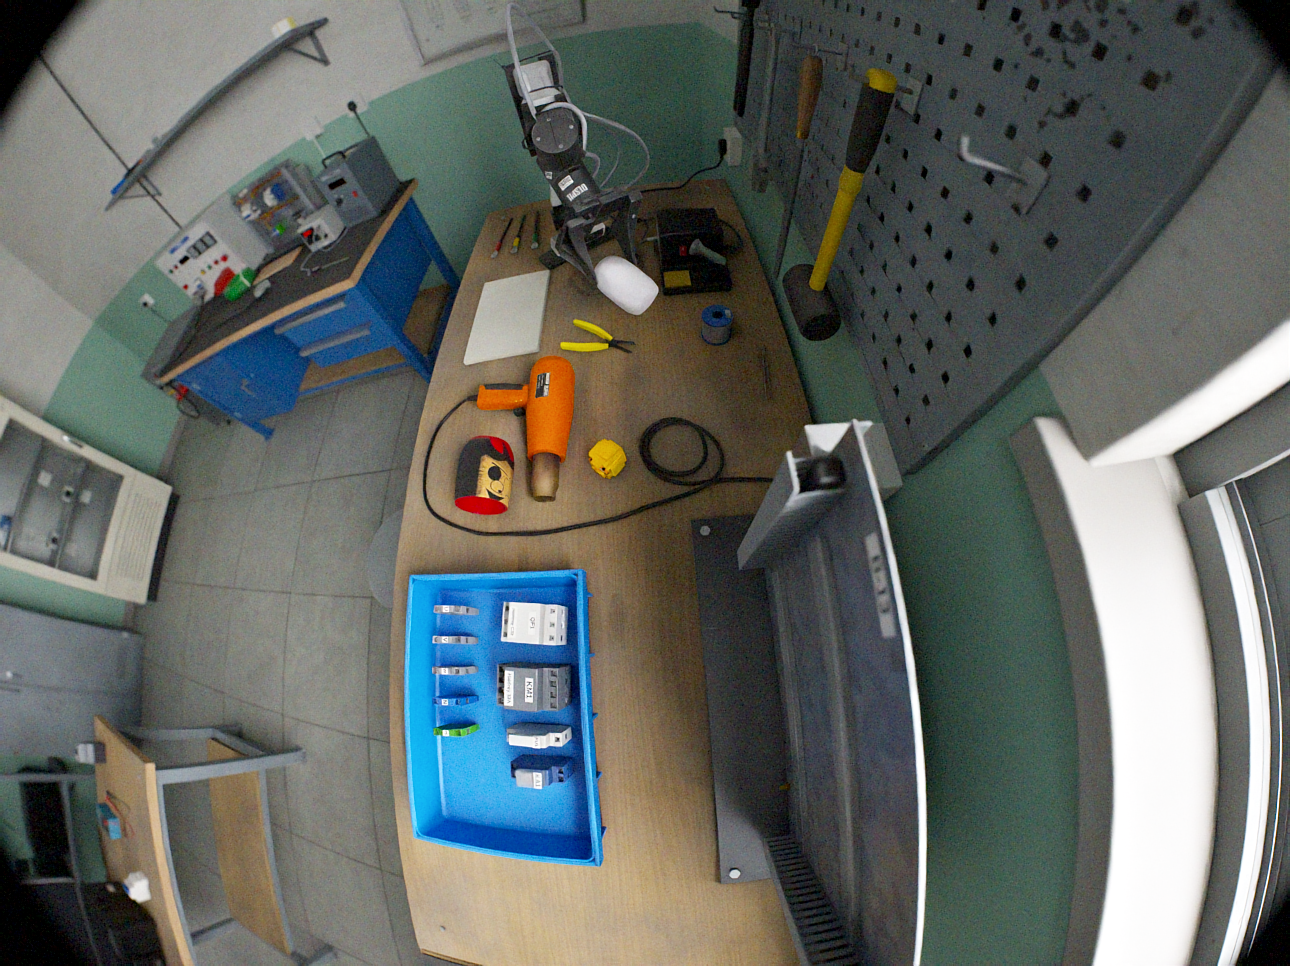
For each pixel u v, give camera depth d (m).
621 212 0.481
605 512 0.604
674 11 0.811
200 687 1.199
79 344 0.945
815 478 0.239
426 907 0.360
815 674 0.323
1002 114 0.139
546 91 0.402
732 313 0.674
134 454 1.526
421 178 1.292
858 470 0.222
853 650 0.239
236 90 0.592
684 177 1.487
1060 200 0.128
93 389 1.121
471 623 0.545
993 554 0.262
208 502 1.664
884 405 0.401
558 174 0.428
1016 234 0.171
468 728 0.459
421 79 0.895
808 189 0.478
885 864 0.156
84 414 1.062
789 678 0.411
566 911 0.369
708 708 0.476
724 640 0.510
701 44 0.926
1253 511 0.100
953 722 0.297
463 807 0.434
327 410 1.804
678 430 0.650
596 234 0.562
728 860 0.388
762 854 0.387
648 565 0.568
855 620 0.236
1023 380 0.214
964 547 0.302
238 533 1.550
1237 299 0.052
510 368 0.733
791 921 0.217
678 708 0.487
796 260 0.640
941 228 0.243
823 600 0.294
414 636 0.488
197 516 1.632
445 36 0.766
